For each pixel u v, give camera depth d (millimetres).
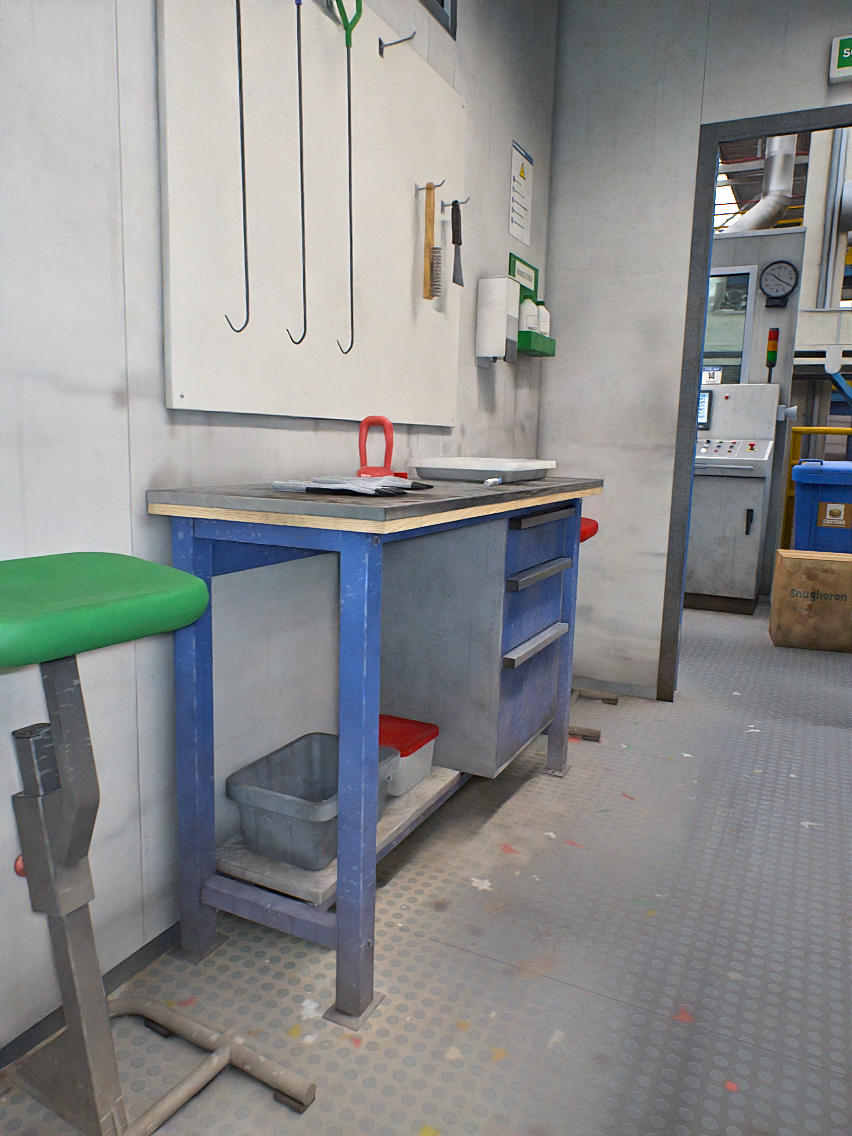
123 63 1255
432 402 2296
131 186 1292
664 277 2928
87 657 1303
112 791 1379
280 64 1561
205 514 1330
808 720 2952
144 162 1310
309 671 1893
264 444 1660
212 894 1491
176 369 1392
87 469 1268
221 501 1309
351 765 1305
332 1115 1176
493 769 1949
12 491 1154
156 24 1305
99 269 1252
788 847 2005
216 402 1491
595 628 3216
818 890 1813
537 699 2214
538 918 1677
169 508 1364
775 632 4045
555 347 3140
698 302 2884
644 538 3083
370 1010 1386
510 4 2566
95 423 1273
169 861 1523
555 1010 1406
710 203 2825
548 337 2935
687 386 2938
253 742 1724
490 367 2706
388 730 1926
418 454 2290
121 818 1403
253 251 1543
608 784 2348
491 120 2521
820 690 3325
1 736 1176
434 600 1961
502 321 2526
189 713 1450
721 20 2740
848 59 2556
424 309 2197
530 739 2191
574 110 2992
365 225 1890
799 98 2668
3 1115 1160
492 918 1672
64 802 1019
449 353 2366
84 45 1190
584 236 3036
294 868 1520
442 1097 1213
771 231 4901
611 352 3047
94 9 1199
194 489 1429
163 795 1492
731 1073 1275
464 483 1880
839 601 3927
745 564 4729
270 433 1674
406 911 1689
